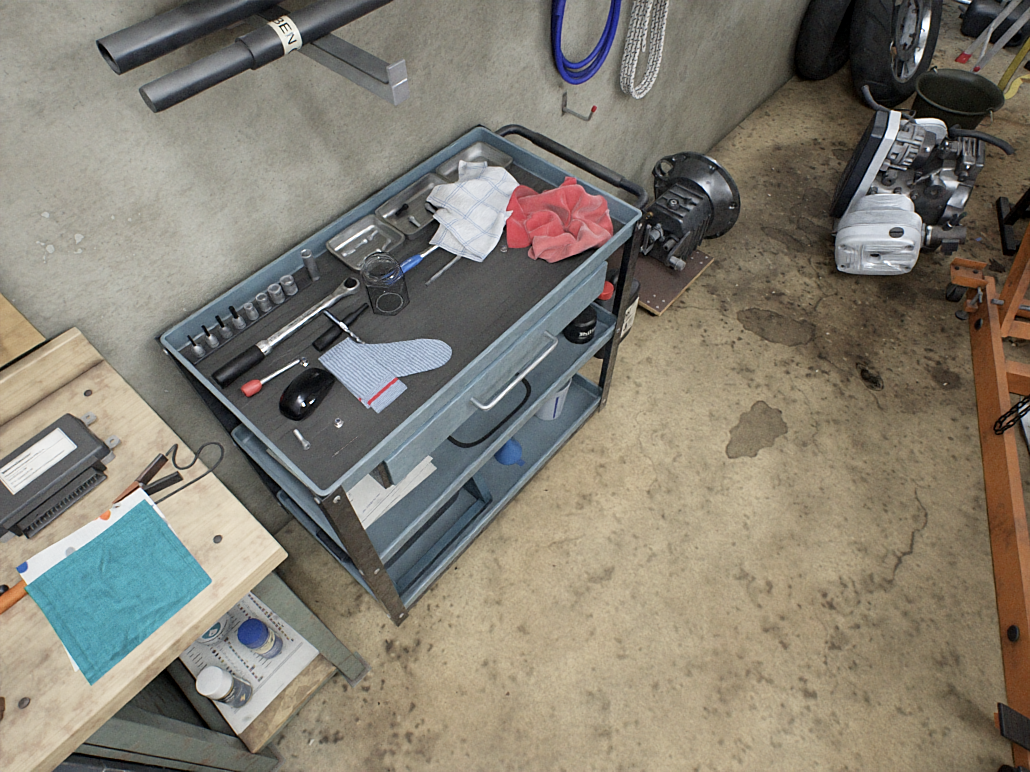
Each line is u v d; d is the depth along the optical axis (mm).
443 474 1346
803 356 2089
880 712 1493
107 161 897
